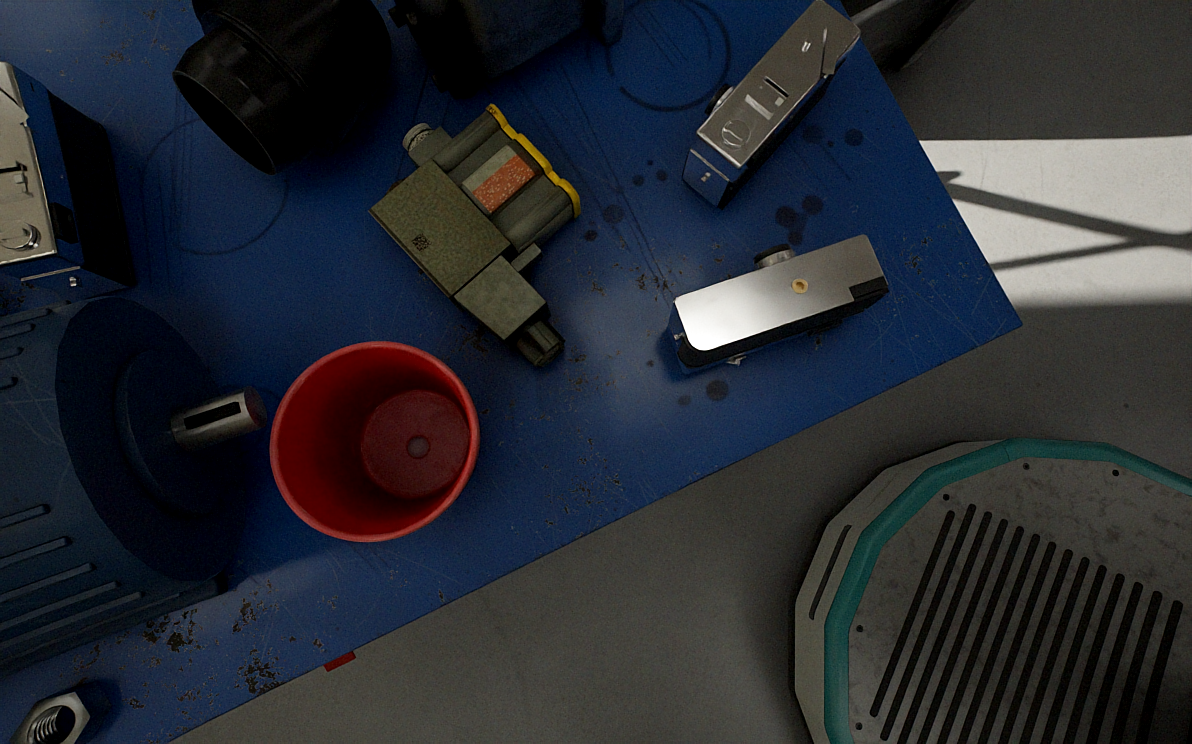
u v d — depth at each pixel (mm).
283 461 396
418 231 466
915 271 513
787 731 1174
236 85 428
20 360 327
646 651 1191
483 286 462
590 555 1214
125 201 514
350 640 469
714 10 544
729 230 517
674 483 487
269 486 484
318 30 447
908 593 958
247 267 508
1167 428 1261
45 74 528
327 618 471
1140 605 960
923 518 974
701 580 1210
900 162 526
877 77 537
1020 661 947
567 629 1195
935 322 507
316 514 393
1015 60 1369
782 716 1178
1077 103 1356
